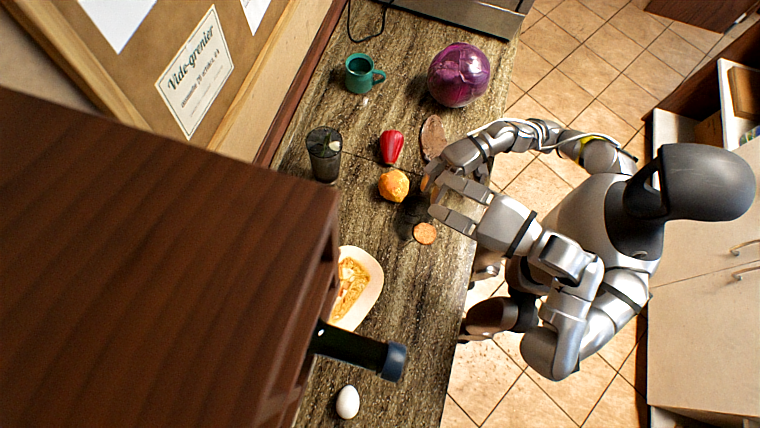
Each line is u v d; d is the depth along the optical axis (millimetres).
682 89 2004
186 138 479
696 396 1359
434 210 646
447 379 779
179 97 439
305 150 945
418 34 1128
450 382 1618
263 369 172
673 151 549
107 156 203
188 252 189
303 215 202
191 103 465
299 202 204
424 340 803
